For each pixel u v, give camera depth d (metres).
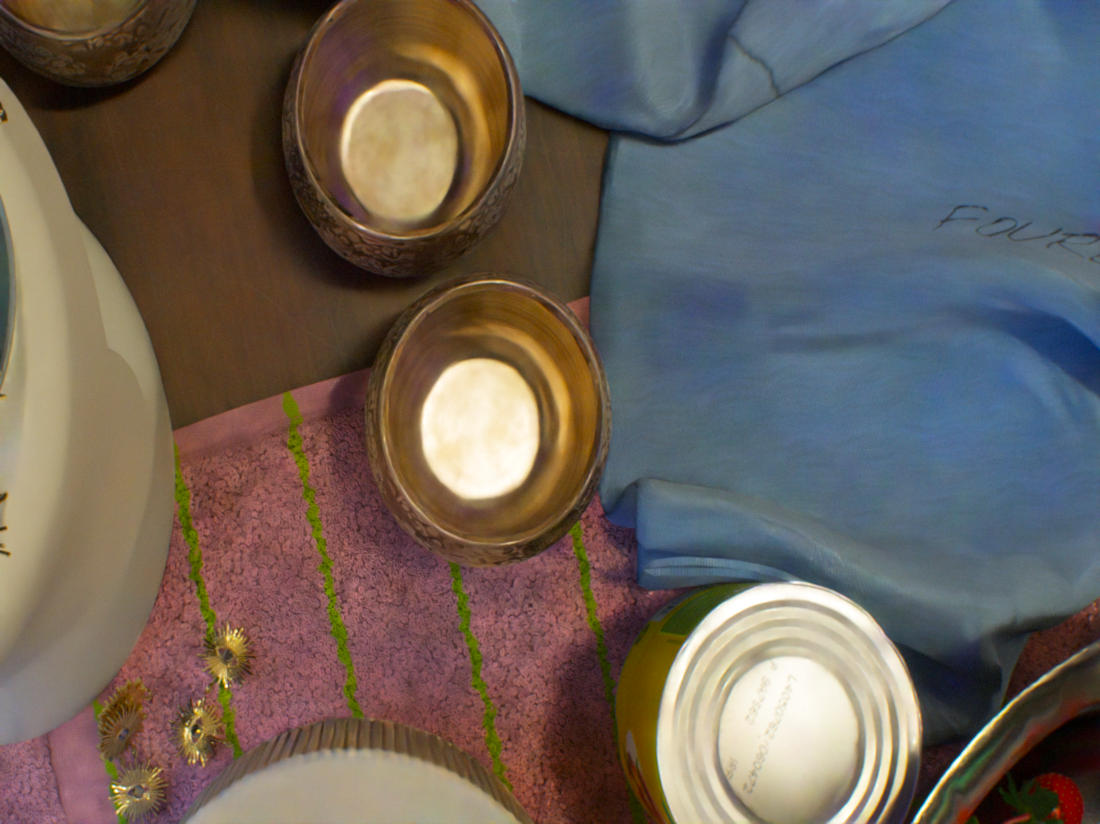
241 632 0.661
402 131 0.666
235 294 0.672
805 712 0.563
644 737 0.590
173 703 0.663
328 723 0.646
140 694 0.656
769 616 0.564
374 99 0.666
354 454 0.666
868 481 0.660
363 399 0.666
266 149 0.674
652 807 0.620
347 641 0.665
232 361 0.672
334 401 0.666
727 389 0.664
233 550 0.665
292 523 0.665
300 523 0.665
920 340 0.654
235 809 0.562
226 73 0.674
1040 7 0.652
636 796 0.661
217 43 0.675
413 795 0.563
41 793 0.662
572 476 0.644
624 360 0.663
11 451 0.425
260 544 0.665
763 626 0.564
